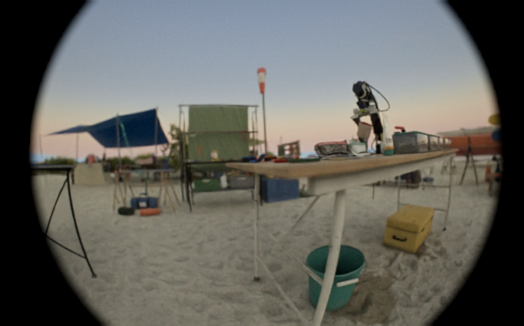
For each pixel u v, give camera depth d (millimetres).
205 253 1198
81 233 927
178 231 1602
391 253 886
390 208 1819
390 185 3189
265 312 588
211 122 3259
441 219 1035
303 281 829
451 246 590
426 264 589
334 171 246
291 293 729
